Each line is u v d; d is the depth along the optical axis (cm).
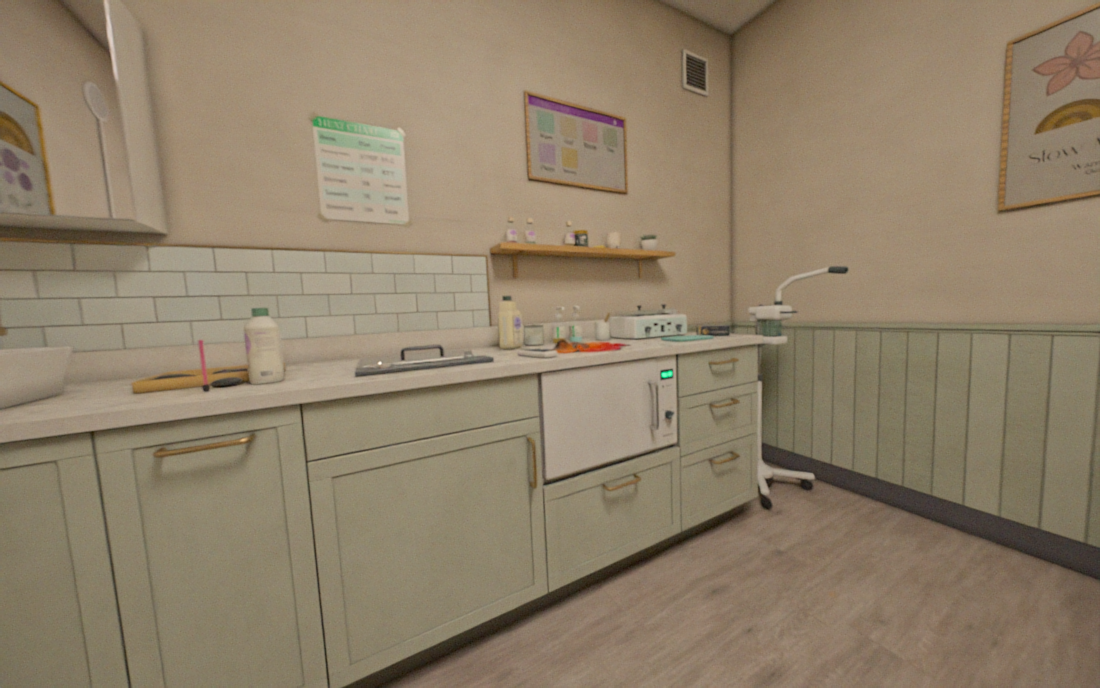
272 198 121.8
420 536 94.3
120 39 94.6
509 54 158.3
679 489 139.4
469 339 154.6
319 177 127.6
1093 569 123.4
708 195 222.4
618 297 193.4
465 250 153.5
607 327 168.3
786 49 197.1
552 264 173.5
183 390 84.4
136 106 99.2
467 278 153.6
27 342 97.9
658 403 126.0
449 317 150.9
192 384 87.2
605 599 123.5
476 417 99.9
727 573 133.0
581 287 182.0
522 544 108.6
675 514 139.0
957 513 151.5
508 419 104.4
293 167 124.1
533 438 108.2
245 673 78.2
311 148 126.3
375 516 88.9
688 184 213.8
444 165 147.7
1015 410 135.6
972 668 95.6
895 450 167.9
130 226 100.1
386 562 90.7
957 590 120.9
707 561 139.6
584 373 115.6
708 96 218.1
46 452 63.0
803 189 194.9
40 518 63.3
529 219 156.8
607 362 118.3
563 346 136.3
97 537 66.4
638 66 192.0
